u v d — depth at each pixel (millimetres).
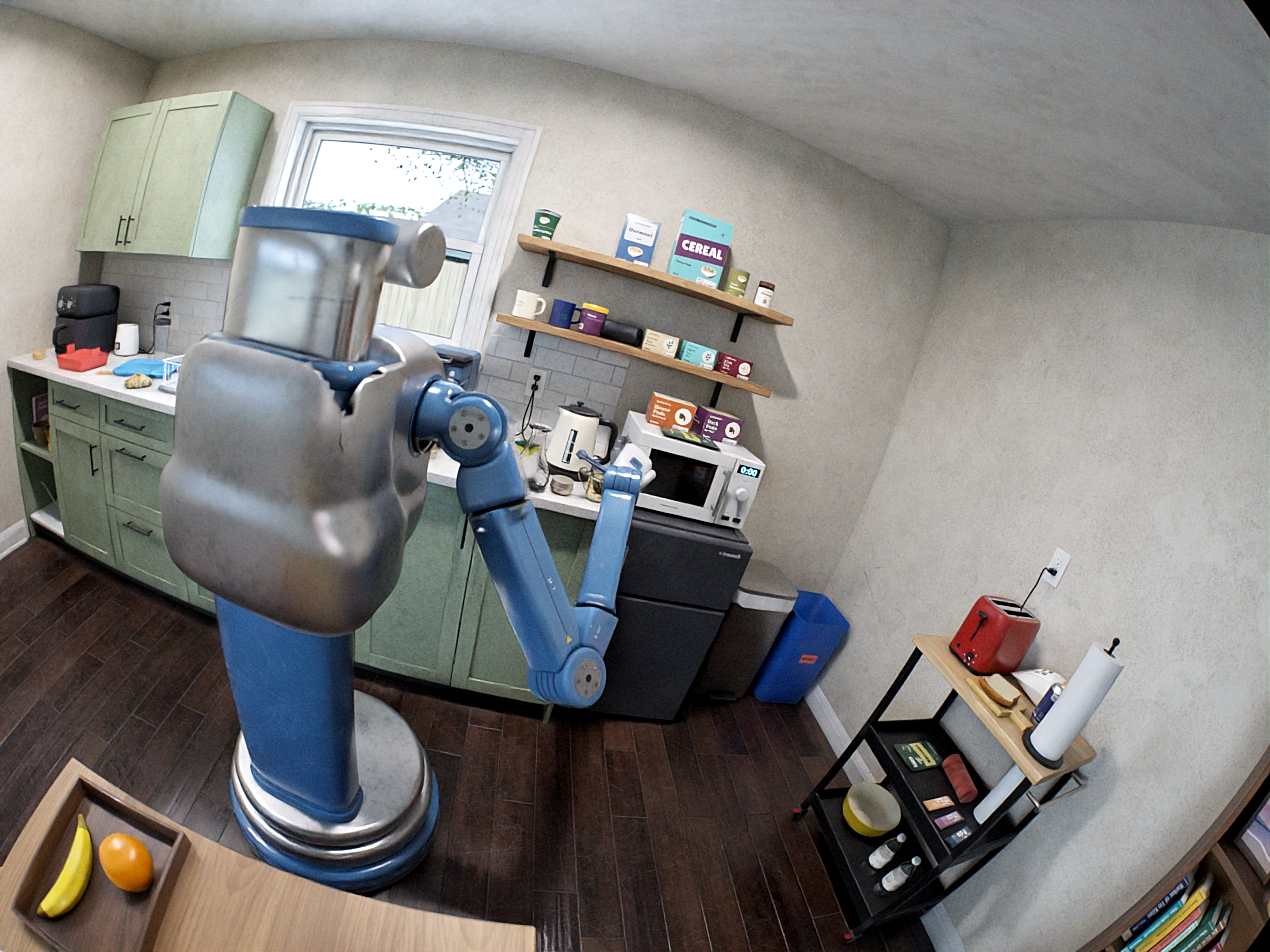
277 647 672
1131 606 759
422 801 1050
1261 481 360
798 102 1317
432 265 748
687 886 1146
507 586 800
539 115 1545
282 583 554
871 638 1896
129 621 1317
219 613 678
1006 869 799
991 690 904
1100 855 515
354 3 1048
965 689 967
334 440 533
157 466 1277
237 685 726
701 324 1866
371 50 1364
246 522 532
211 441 515
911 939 899
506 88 1494
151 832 327
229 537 539
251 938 283
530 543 799
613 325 1733
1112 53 300
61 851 206
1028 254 1284
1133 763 568
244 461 520
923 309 1877
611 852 1233
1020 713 849
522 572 777
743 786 1597
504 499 765
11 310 959
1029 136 805
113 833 287
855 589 2103
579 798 1416
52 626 1045
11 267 876
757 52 1093
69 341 1241
